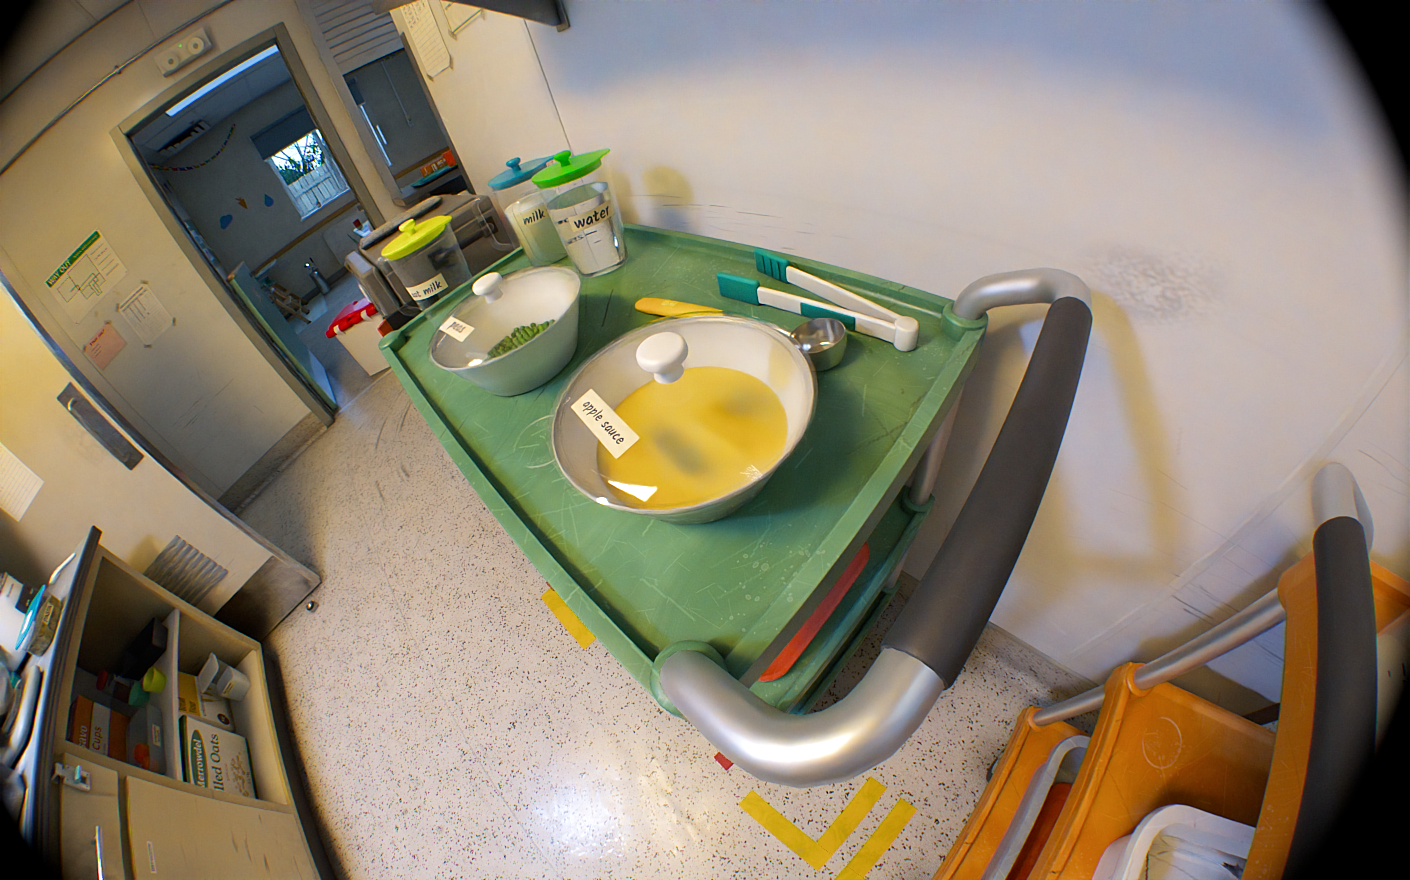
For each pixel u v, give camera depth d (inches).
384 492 71.77
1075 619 23.87
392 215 86.16
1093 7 7.09
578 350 21.66
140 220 46.61
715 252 25.16
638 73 22.28
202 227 136.76
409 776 38.00
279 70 116.26
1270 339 7.95
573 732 39.84
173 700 27.52
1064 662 27.00
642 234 29.04
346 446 85.38
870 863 25.89
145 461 35.10
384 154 191.08
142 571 36.68
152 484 36.39
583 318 23.66
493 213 40.11
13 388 18.85
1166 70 6.65
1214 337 9.91
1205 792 9.25
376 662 49.05
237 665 45.97
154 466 36.21
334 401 98.56
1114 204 10.76
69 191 32.68
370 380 102.91
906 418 14.36
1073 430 17.50
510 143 37.47
